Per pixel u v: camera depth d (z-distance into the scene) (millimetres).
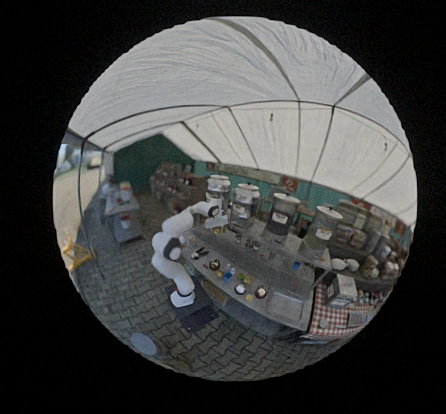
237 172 4666
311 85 555
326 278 751
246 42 163
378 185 1307
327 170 2286
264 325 715
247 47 202
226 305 953
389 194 1053
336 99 652
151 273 1213
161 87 432
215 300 997
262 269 946
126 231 1618
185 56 204
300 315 462
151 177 3902
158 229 2262
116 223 1687
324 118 1195
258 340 598
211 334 648
